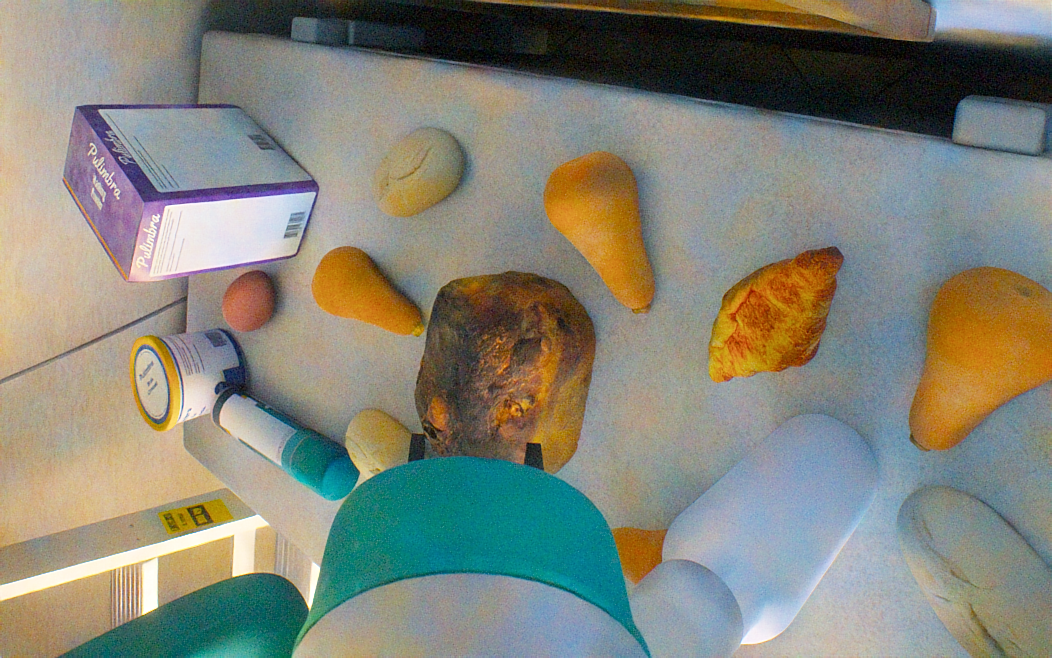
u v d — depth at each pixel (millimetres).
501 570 139
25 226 963
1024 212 399
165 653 426
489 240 679
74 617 1089
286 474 907
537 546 163
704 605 314
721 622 312
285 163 857
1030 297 364
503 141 666
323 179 840
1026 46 459
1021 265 401
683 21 778
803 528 366
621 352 588
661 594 321
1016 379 356
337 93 820
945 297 385
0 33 904
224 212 765
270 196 797
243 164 821
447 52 1037
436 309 604
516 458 555
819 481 402
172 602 481
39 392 1006
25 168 952
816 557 363
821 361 481
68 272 1013
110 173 748
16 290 966
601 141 598
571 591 139
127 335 1090
